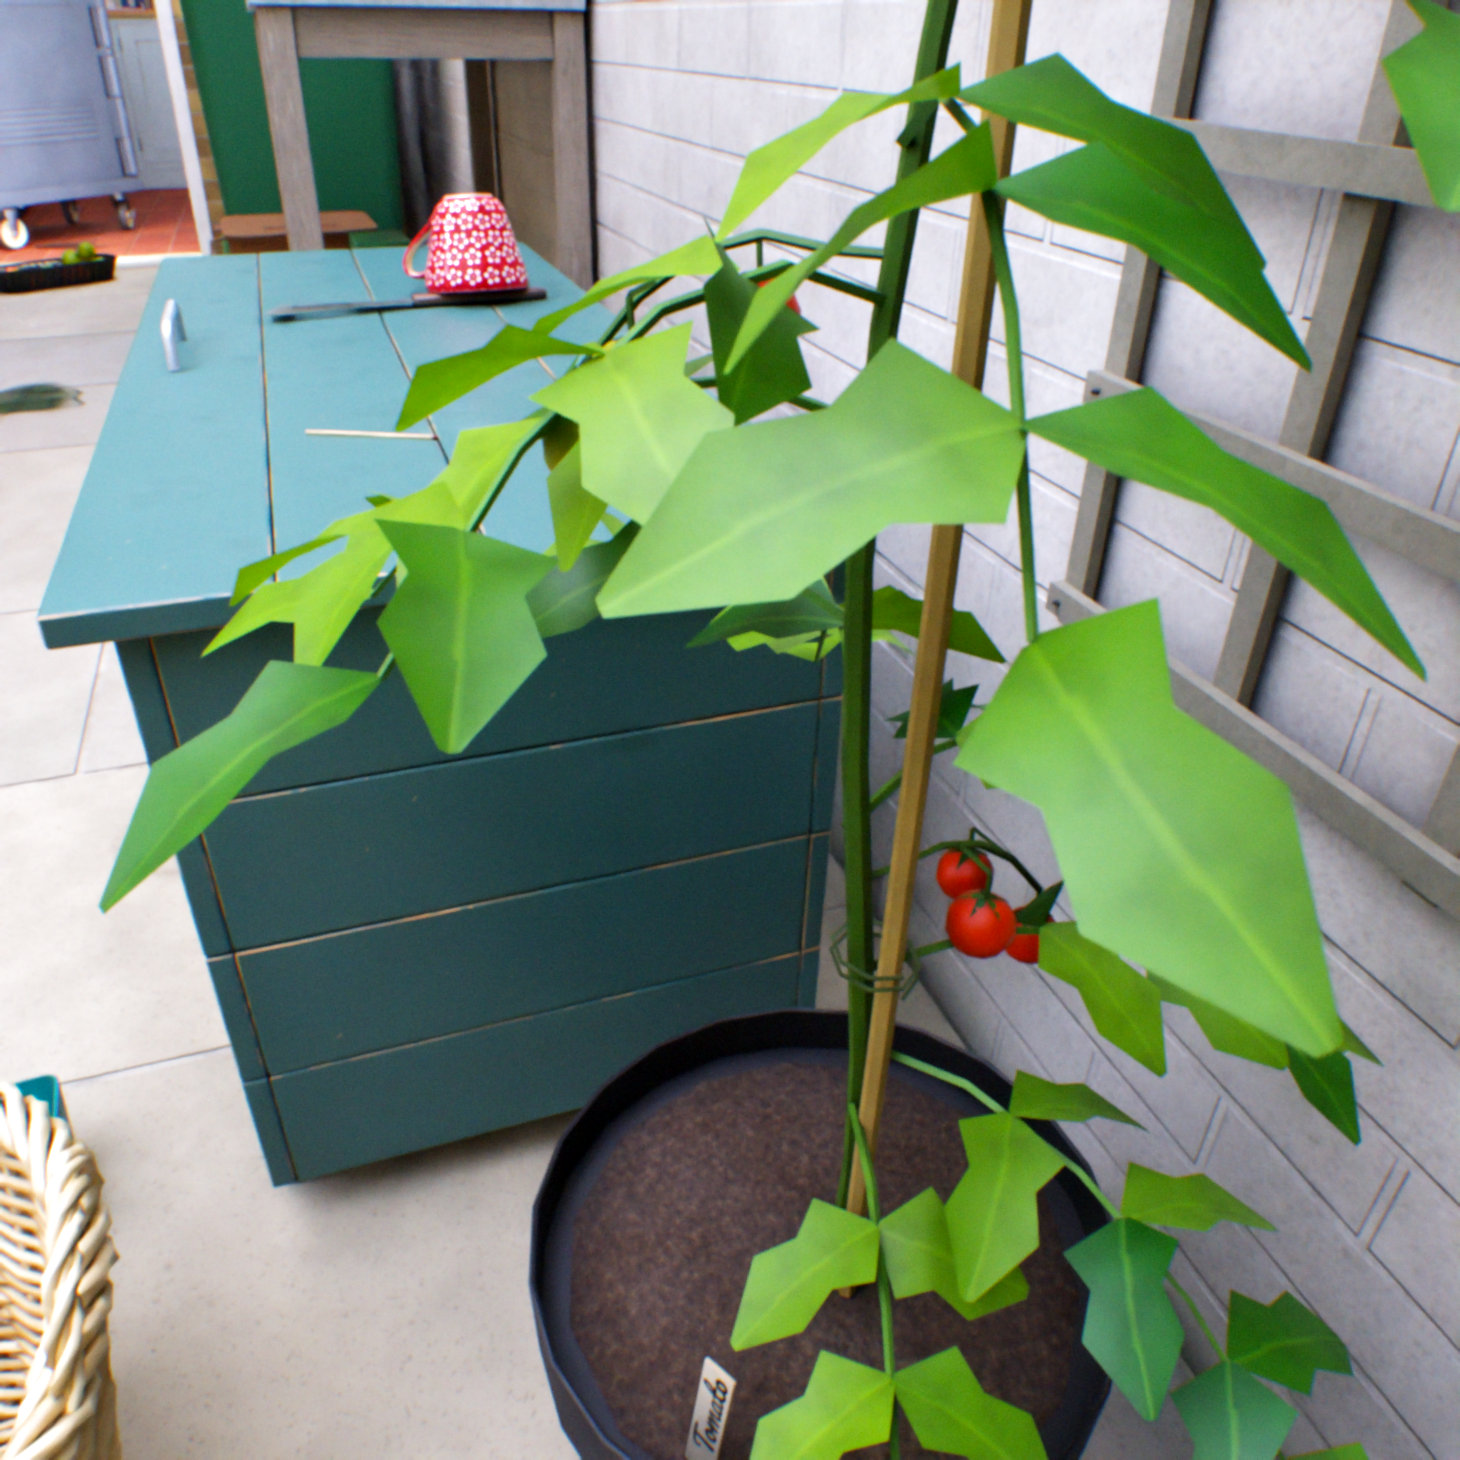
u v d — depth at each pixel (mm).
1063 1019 883
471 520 281
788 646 578
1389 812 543
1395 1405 617
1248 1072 693
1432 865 515
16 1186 645
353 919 749
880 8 889
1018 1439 412
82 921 1159
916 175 209
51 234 4869
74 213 5079
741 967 900
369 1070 820
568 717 728
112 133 4709
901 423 208
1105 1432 754
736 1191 624
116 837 1279
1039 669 203
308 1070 801
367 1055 813
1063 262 733
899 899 436
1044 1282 582
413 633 247
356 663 660
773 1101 676
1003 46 287
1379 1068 595
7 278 3743
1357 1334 638
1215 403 630
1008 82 262
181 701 635
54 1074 897
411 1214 885
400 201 3025
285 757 674
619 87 1563
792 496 205
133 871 258
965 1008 1037
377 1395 766
